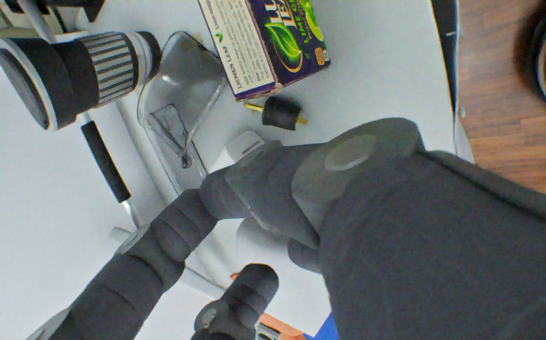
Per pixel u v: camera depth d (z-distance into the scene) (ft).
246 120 0.719
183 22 0.653
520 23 2.213
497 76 2.549
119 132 1.119
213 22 0.340
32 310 0.770
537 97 2.420
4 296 0.718
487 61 2.537
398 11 0.382
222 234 1.128
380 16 0.406
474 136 3.084
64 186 0.901
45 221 0.828
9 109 0.746
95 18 0.868
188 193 0.297
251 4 0.303
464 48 2.624
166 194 1.245
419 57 0.406
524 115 2.568
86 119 0.804
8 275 0.728
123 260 0.213
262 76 0.349
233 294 0.314
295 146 0.190
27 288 0.763
